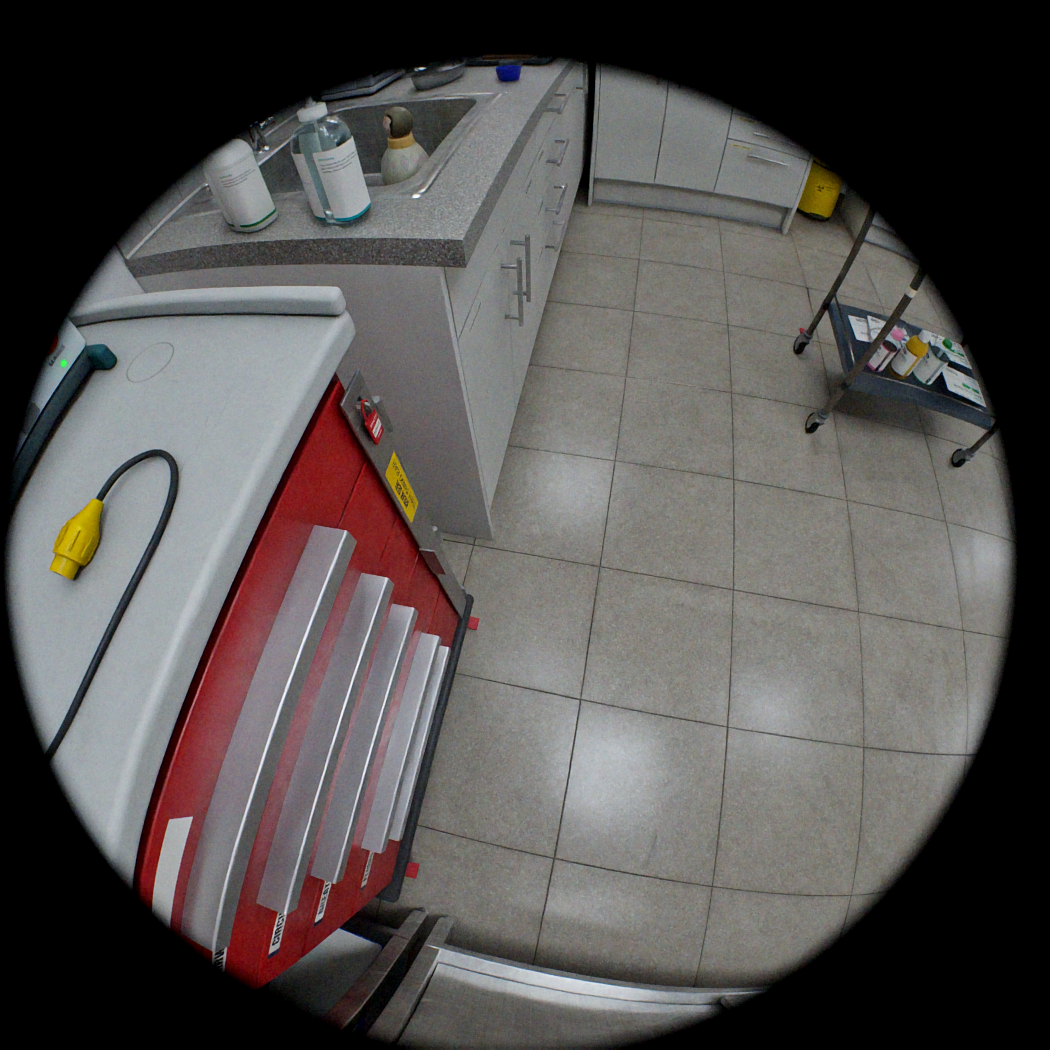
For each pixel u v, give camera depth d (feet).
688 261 6.218
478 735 3.732
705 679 3.820
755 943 2.937
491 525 4.252
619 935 3.058
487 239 2.460
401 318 2.164
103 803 0.695
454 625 3.391
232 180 1.624
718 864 3.219
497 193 2.039
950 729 3.444
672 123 5.435
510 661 3.973
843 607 3.999
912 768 3.357
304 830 1.319
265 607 1.141
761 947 2.917
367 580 1.661
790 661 3.832
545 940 3.074
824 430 4.845
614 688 3.833
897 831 3.154
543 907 3.175
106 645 0.816
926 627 3.857
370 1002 1.858
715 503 4.519
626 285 6.007
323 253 1.876
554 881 3.249
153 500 0.967
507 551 4.417
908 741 3.457
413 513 2.014
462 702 3.849
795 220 6.756
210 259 1.966
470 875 3.294
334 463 1.356
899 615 3.927
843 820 3.259
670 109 5.233
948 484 4.487
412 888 3.268
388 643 1.966
